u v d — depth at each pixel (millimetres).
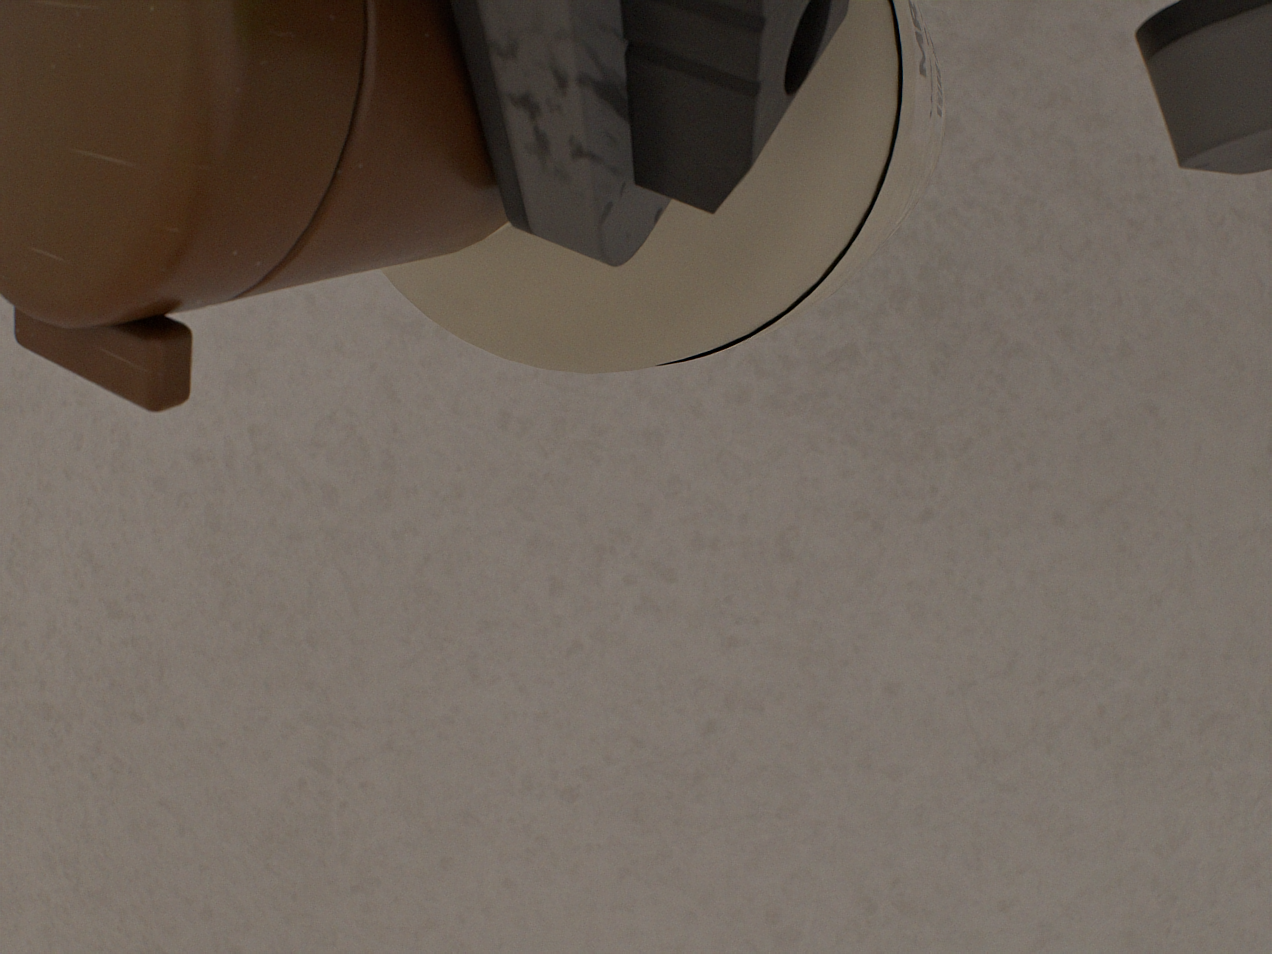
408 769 271
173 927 285
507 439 263
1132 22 236
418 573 267
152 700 281
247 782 278
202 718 278
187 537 276
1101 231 241
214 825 280
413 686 269
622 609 261
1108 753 247
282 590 273
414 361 265
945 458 249
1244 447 239
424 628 268
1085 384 244
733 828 261
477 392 263
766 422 254
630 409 258
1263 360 237
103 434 278
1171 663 244
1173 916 247
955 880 254
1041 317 244
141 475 277
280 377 270
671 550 259
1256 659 241
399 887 273
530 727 266
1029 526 247
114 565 280
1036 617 248
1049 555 247
